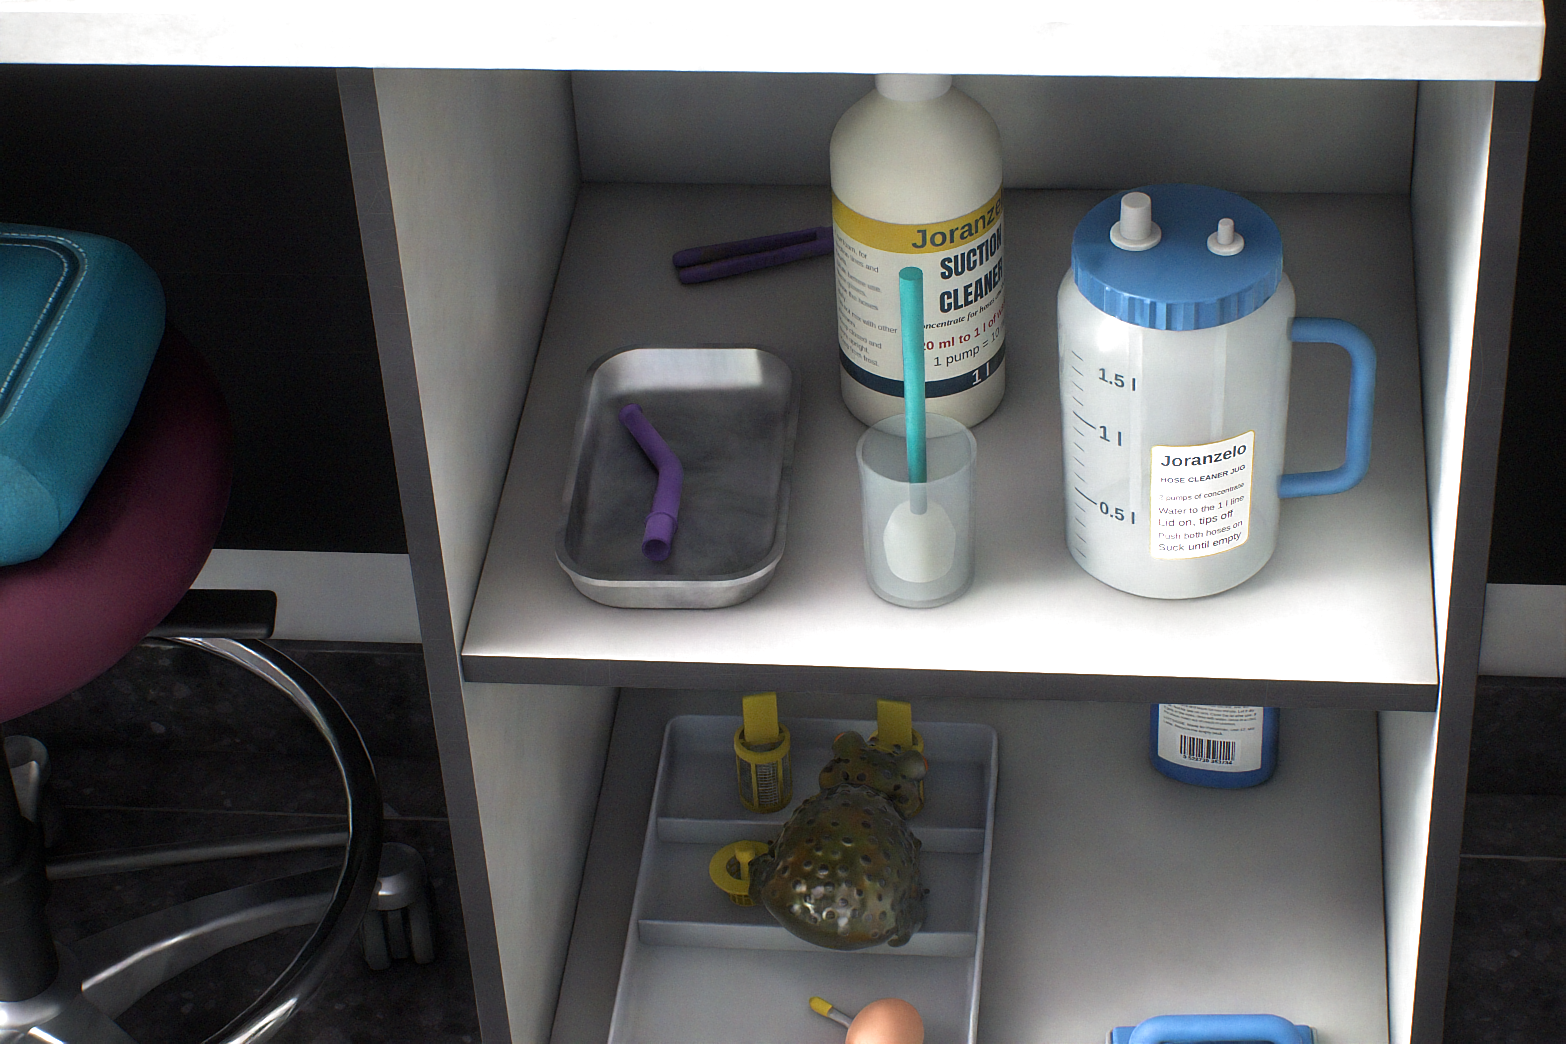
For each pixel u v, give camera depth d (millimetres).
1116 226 1803
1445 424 1824
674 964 2209
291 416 2373
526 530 1946
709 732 2348
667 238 2152
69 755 2568
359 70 1644
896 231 1901
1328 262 2099
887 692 1857
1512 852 2420
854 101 2148
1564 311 2216
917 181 1882
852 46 1585
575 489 1930
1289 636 1848
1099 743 2348
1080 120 2141
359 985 2380
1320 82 2107
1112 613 1869
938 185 1883
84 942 2242
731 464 1976
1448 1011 2313
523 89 2012
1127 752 2340
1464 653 1797
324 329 2324
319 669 2501
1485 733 2428
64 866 2150
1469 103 1721
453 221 1830
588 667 1867
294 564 2456
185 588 1914
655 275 2123
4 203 2286
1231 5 1567
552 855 2171
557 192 2129
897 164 1883
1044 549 1911
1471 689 1812
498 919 2001
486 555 1932
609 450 1992
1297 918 2218
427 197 1765
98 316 1903
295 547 2446
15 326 1894
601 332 2082
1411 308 2060
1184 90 2120
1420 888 1919
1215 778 2302
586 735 2285
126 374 1902
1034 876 2257
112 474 1913
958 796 2311
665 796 2318
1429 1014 1963
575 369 2056
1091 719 2366
